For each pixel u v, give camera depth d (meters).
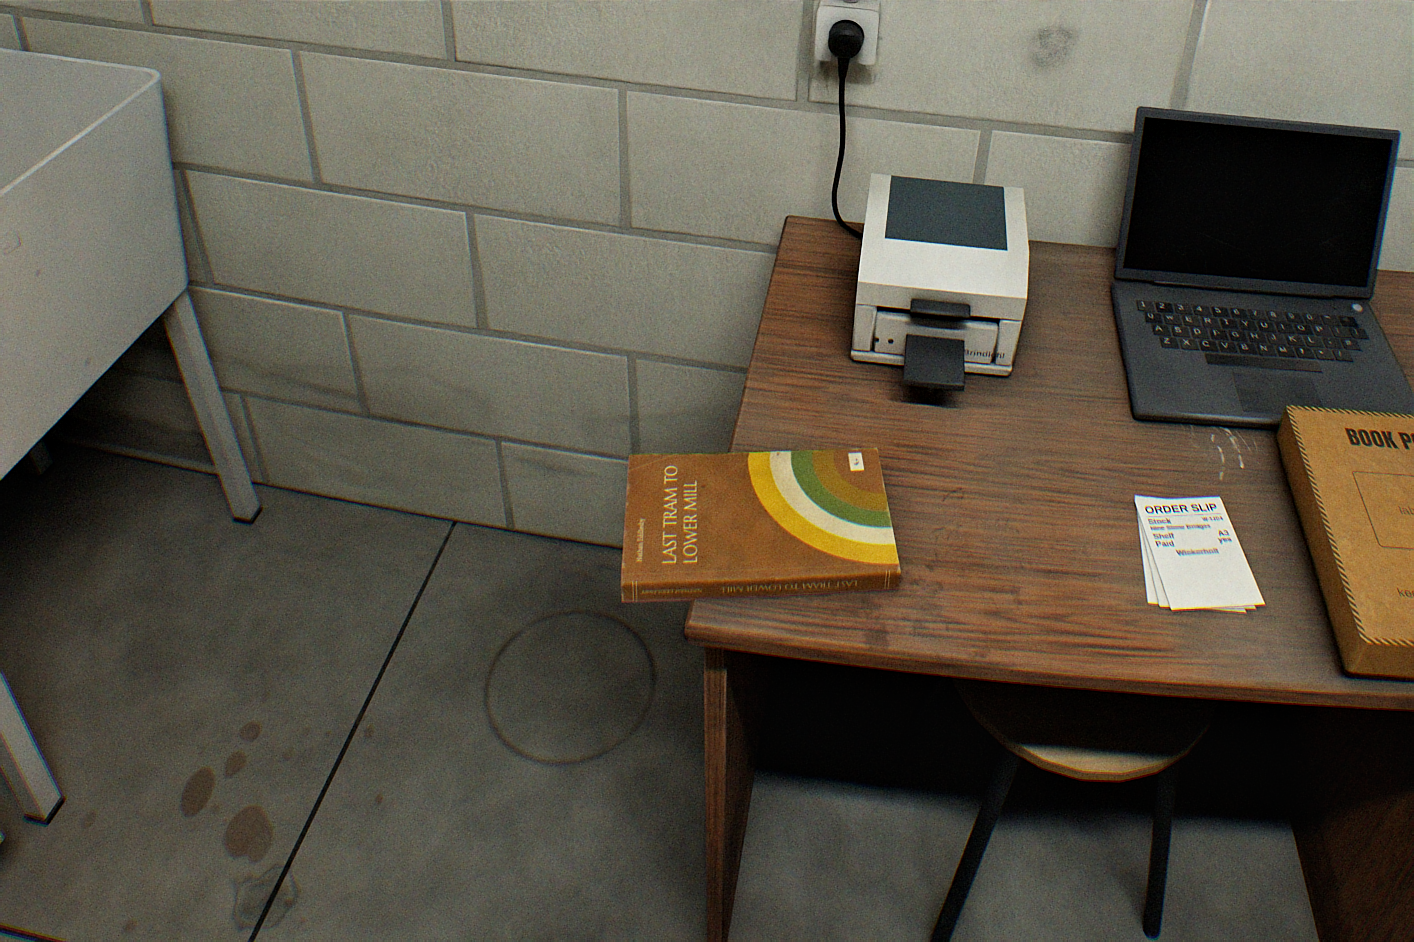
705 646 0.873
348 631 1.500
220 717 1.353
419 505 1.703
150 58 1.381
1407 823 1.059
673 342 1.494
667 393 1.537
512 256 1.458
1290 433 0.988
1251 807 1.357
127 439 1.720
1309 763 1.314
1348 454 0.954
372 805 1.275
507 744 1.373
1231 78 1.254
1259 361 1.131
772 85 1.309
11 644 1.401
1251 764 1.414
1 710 1.120
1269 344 1.160
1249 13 1.219
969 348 1.095
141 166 1.303
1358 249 1.227
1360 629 0.781
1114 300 1.225
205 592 1.526
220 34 1.355
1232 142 1.223
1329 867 1.209
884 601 0.854
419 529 1.686
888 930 1.198
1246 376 1.110
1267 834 1.323
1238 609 0.859
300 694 1.400
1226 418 1.054
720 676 0.890
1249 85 1.256
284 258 1.503
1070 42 1.254
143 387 1.658
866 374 1.106
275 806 1.257
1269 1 1.211
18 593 1.476
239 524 1.647
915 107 1.305
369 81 1.361
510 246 1.451
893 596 0.859
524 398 1.569
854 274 1.260
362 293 1.515
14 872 1.139
